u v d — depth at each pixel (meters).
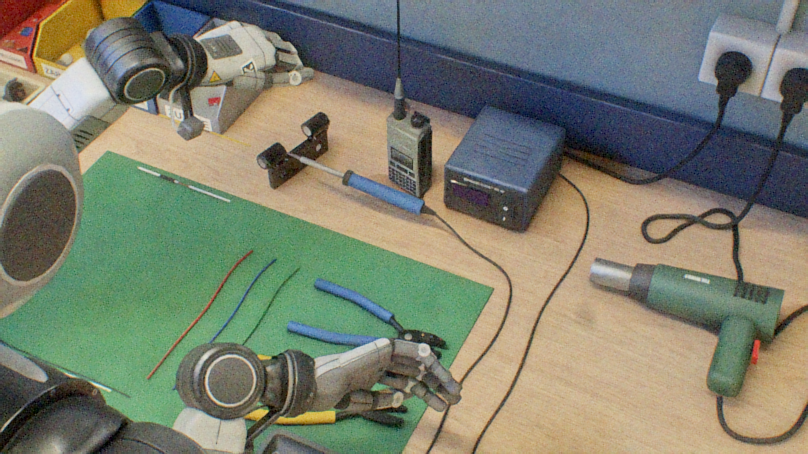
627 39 1.410
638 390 1.241
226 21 1.634
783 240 1.403
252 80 1.242
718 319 1.265
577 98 1.466
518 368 1.260
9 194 0.598
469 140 1.422
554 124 1.516
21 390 0.694
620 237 1.410
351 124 1.577
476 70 1.515
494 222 1.432
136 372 1.265
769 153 1.385
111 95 1.139
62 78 1.141
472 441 1.195
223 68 1.214
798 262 1.376
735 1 1.305
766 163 1.397
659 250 1.393
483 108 1.469
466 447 1.190
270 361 1.013
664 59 1.405
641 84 1.447
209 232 1.422
